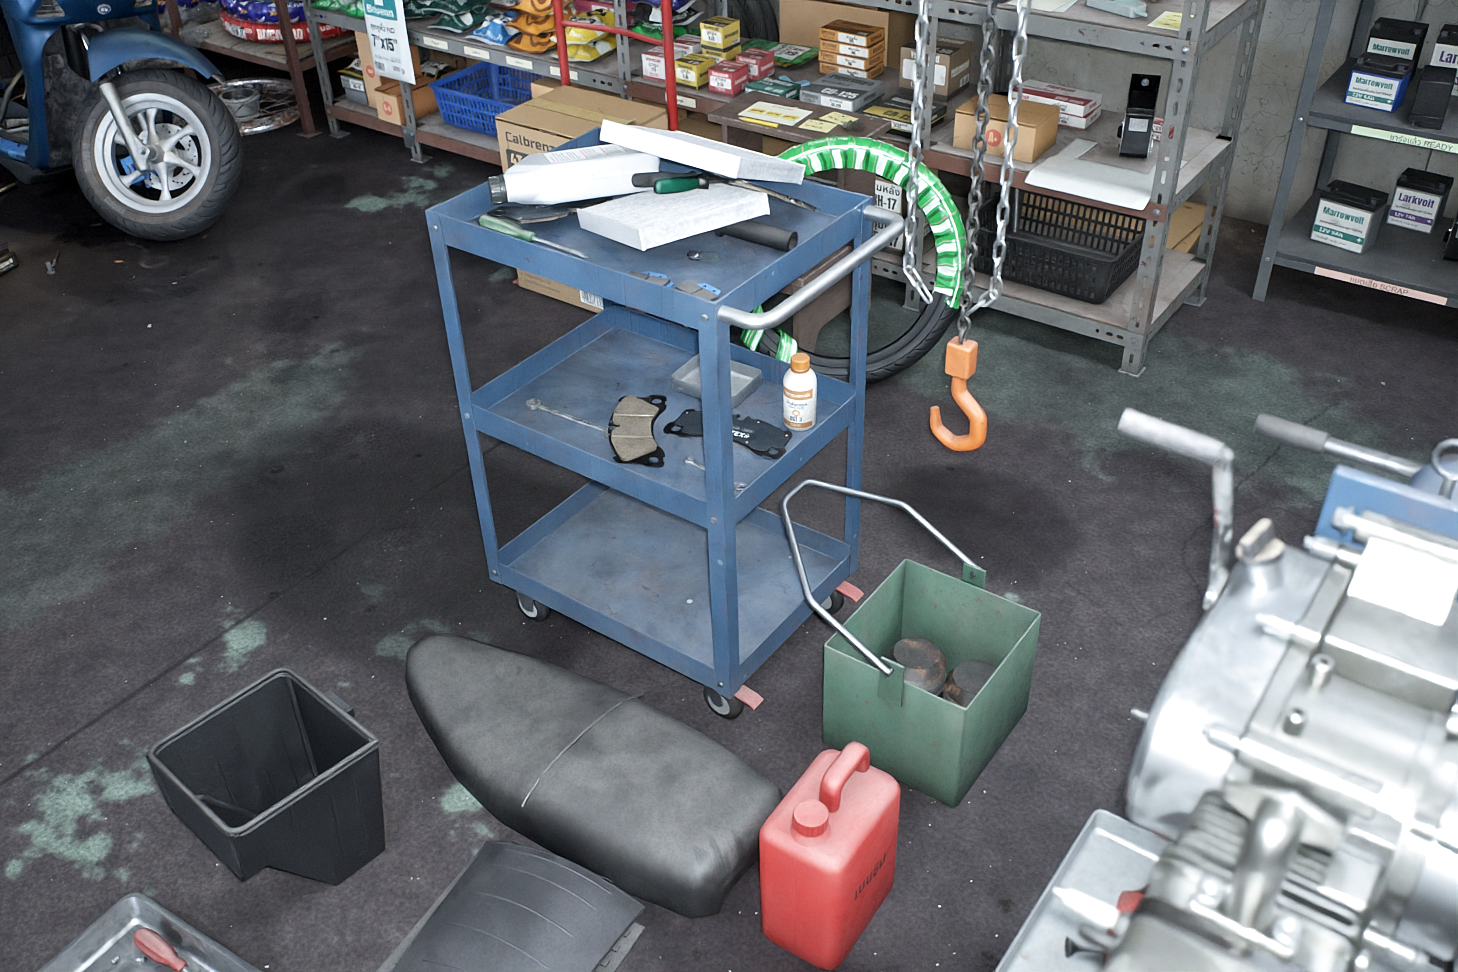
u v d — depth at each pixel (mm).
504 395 2250
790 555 2420
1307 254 3250
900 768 2089
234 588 2541
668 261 1910
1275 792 707
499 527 2674
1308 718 827
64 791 2138
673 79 3189
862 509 2690
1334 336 3200
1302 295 3370
